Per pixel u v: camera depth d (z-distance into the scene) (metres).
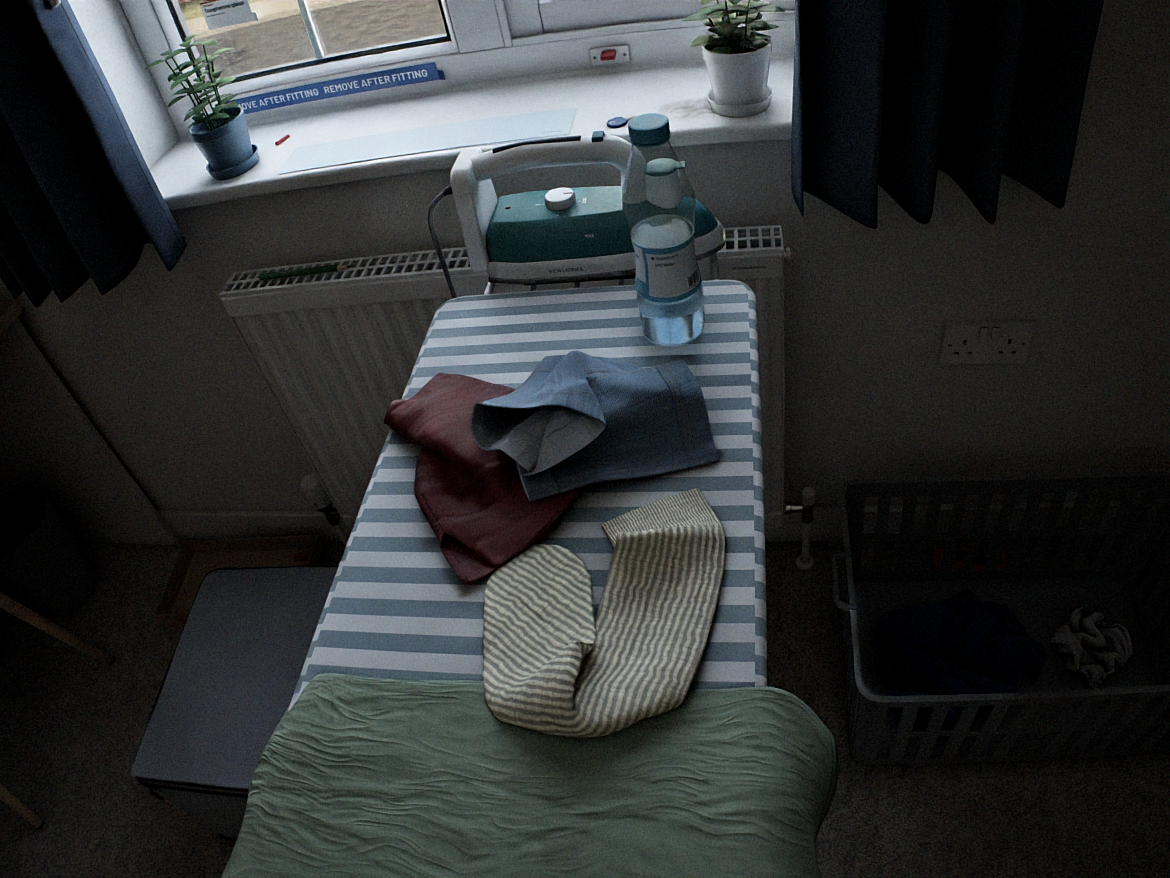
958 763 1.291
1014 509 1.511
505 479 0.672
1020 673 1.372
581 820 0.488
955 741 1.217
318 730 0.551
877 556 1.511
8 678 1.736
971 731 1.185
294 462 1.702
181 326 1.452
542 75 1.241
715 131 1.037
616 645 0.567
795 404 1.412
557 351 0.805
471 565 0.638
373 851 0.492
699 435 0.689
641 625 0.574
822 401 1.399
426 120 1.206
